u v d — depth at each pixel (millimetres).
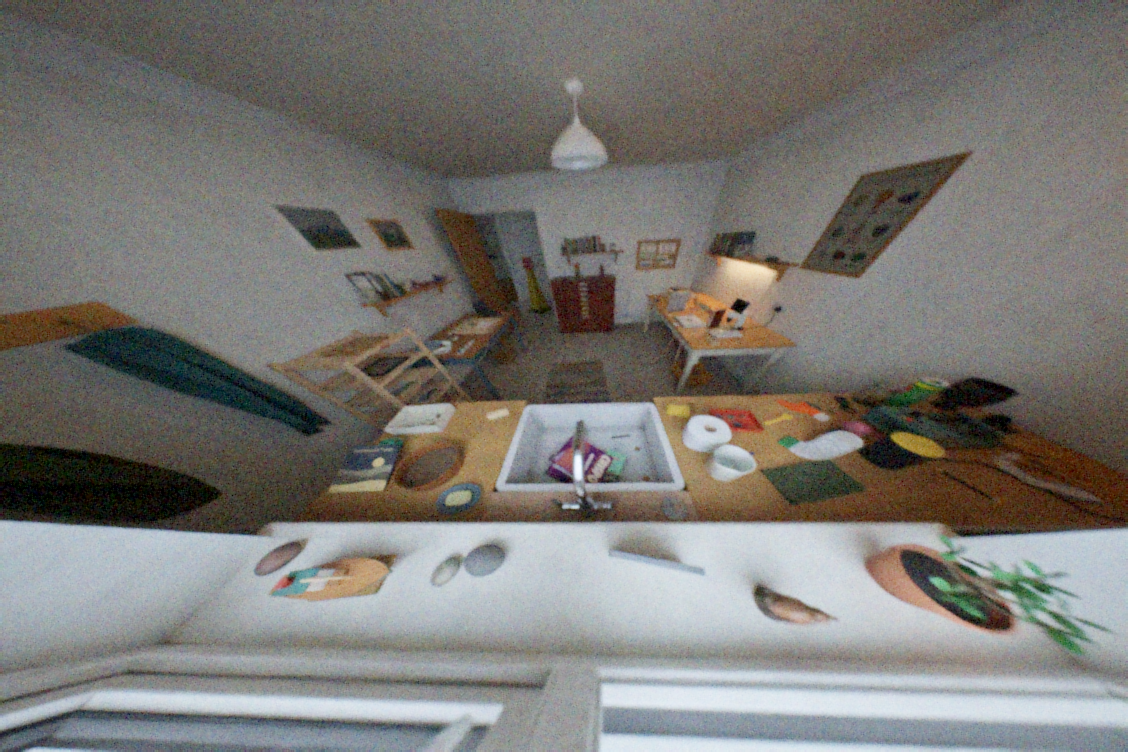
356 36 702
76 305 670
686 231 2835
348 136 1342
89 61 695
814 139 1451
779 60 910
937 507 576
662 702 262
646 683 274
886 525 443
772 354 1744
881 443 660
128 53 716
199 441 873
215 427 911
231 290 968
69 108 680
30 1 559
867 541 422
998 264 815
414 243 1981
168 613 361
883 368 1156
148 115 802
